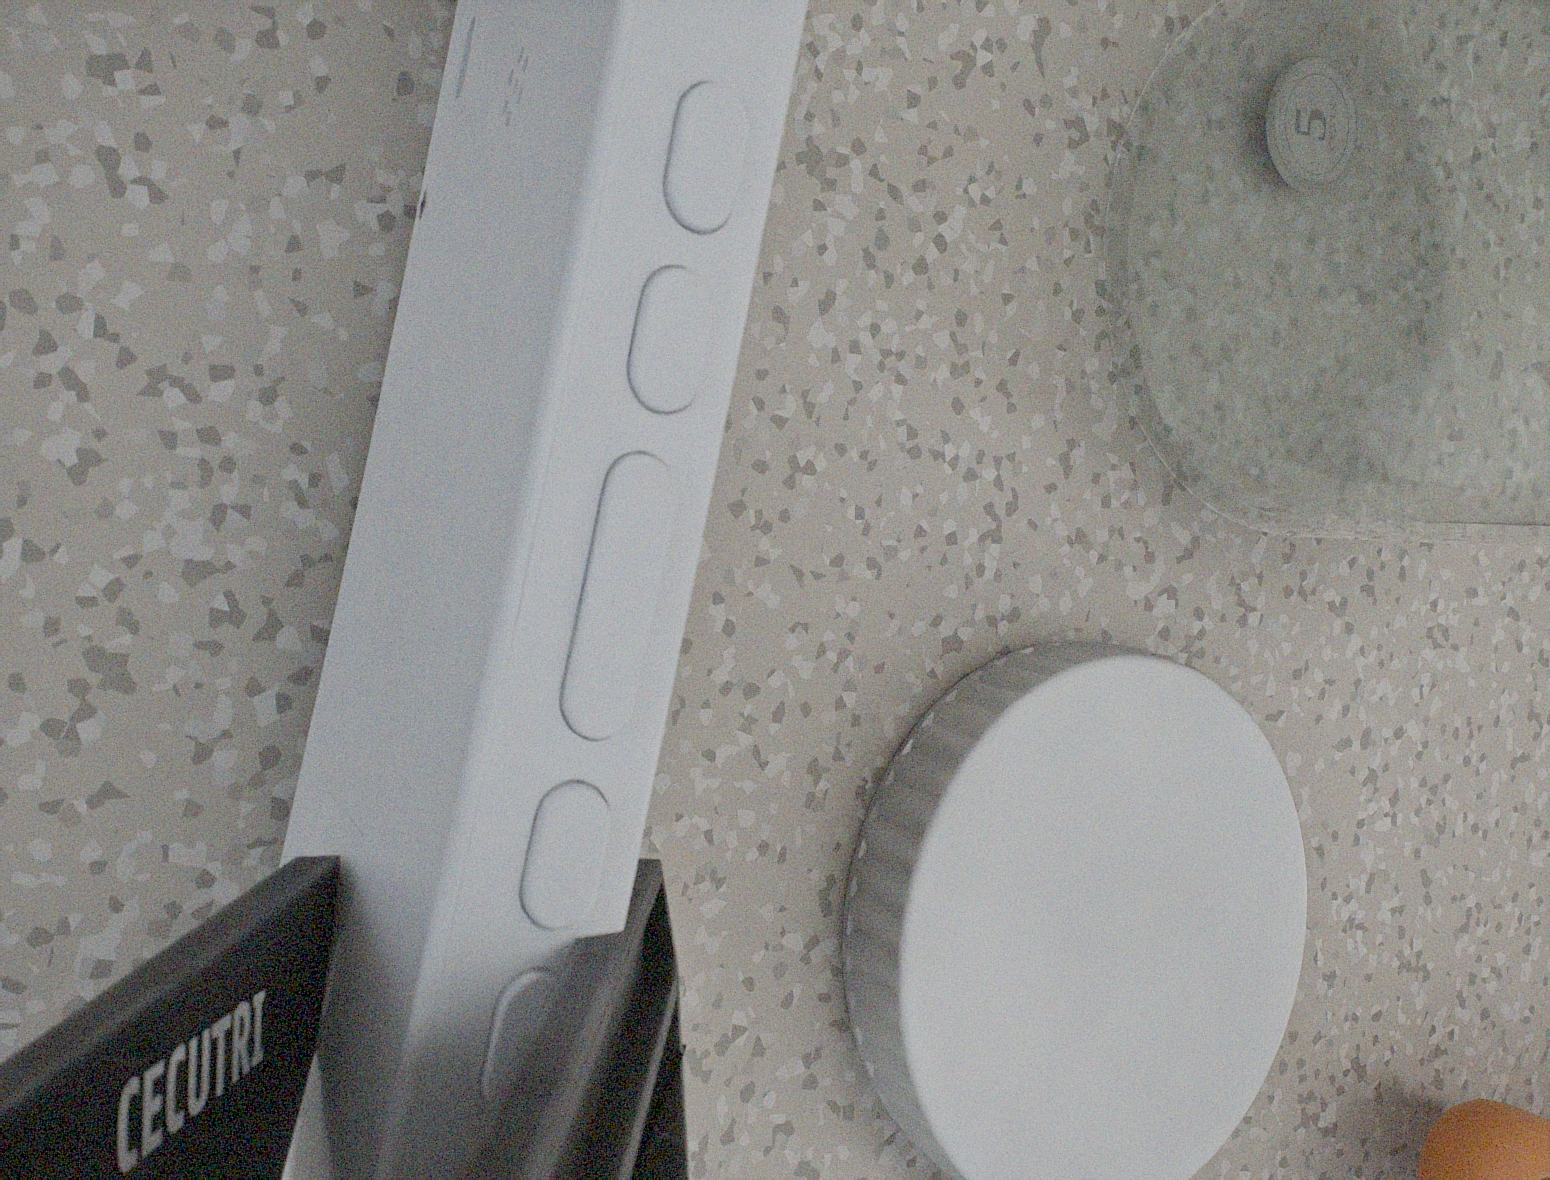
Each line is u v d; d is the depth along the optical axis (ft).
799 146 0.662
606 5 0.378
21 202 0.515
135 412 0.537
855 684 0.698
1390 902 0.895
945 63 0.698
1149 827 0.724
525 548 0.364
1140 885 0.723
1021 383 0.733
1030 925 0.691
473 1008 0.366
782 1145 0.695
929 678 0.719
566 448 0.368
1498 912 0.946
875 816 0.701
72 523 0.529
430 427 0.477
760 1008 0.684
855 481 0.690
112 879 0.544
